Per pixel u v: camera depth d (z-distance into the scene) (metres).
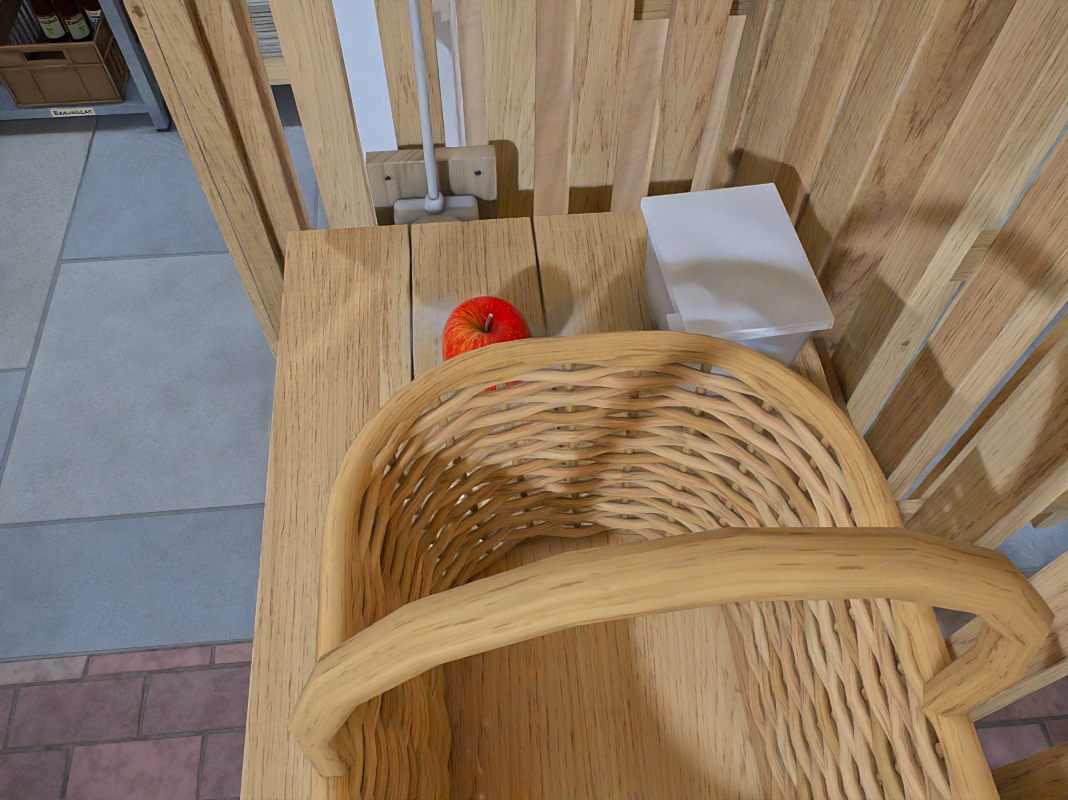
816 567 0.196
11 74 2.380
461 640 0.208
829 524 0.434
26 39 2.645
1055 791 0.469
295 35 0.718
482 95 1.090
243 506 1.913
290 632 0.543
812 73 0.654
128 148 2.532
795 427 0.440
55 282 2.256
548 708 0.512
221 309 2.210
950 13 0.482
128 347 2.141
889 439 0.632
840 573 0.197
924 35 0.494
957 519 0.547
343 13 1.242
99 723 1.658
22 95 2.438
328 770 0.322
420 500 0.460
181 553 1.848
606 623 0.540
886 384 1.286
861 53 0.575
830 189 0.636
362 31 1.215
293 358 0.658
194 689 1.694
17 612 1.775
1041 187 0.444
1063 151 0.426
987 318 0.499
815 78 0.649
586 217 0.741
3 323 2.177
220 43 0.687
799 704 0.460
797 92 0.685
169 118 2.605
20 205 2.402
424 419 0.438
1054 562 0.455
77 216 2.381
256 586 1.810
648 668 0.525
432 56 0.746
